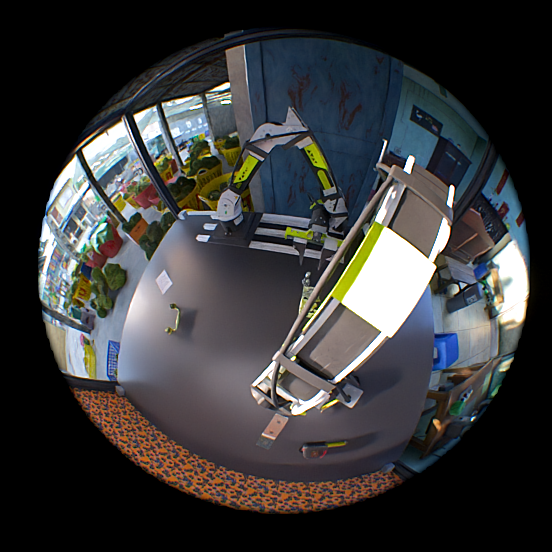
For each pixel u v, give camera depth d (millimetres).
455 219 258
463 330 882
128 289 1365
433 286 1260
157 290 456
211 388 305
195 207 1683
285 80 311
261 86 342
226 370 336
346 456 160
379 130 498
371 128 506
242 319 409
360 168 796
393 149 2110
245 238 508
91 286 935
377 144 587
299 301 431
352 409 263
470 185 137
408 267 91
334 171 862
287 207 1218
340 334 116
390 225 99
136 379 267
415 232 89
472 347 685
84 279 1124
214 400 286
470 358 613
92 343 803
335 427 237
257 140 212
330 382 113
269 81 316
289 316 411
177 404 257
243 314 416
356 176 862
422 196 78
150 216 2143
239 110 506
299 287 452
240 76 270
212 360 348
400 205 93
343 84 283
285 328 395
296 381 122
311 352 125
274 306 426
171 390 281
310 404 115
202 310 422
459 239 803
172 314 412
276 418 263
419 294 86
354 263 109
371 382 298
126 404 162
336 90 334
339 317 116
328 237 407
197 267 499
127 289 1365
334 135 612
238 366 343
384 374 303
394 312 95
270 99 432
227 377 326
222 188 1522
